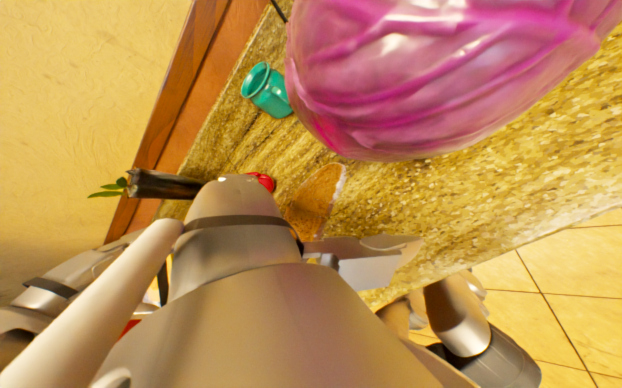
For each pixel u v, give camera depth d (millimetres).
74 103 253
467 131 75
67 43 211
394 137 80
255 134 367
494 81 55
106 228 462
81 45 216
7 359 145
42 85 228
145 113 300
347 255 73
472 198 138
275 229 59
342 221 206
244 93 278
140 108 292
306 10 57
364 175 199
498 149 134
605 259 569
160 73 268
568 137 114
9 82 215
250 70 269
